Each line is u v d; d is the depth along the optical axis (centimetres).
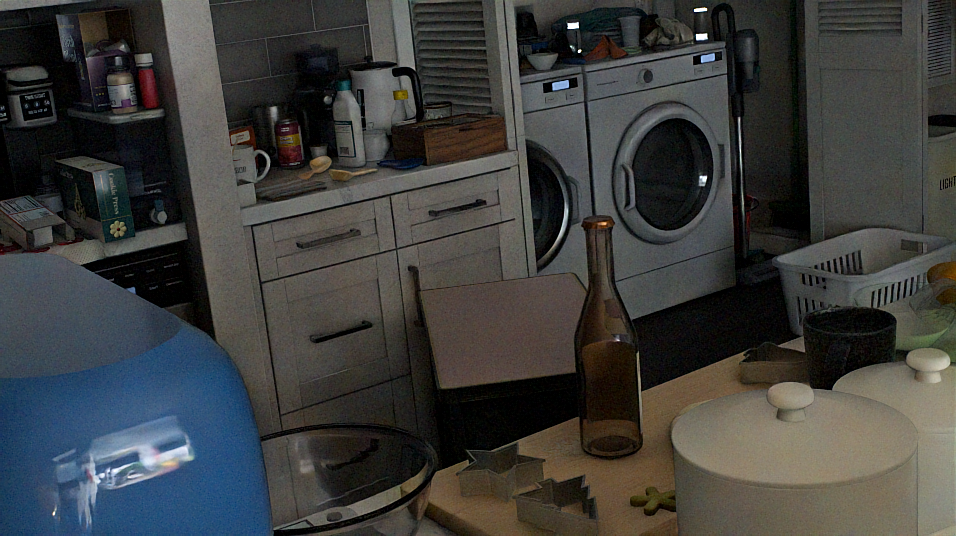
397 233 288.6
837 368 115.0
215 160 251.2
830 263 437.0
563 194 417.0
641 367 406.6
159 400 47.4
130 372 47.7
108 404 46.5
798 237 513.5
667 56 439.5
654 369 403.6
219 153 251.5
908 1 424.1
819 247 433.4
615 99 428.8
